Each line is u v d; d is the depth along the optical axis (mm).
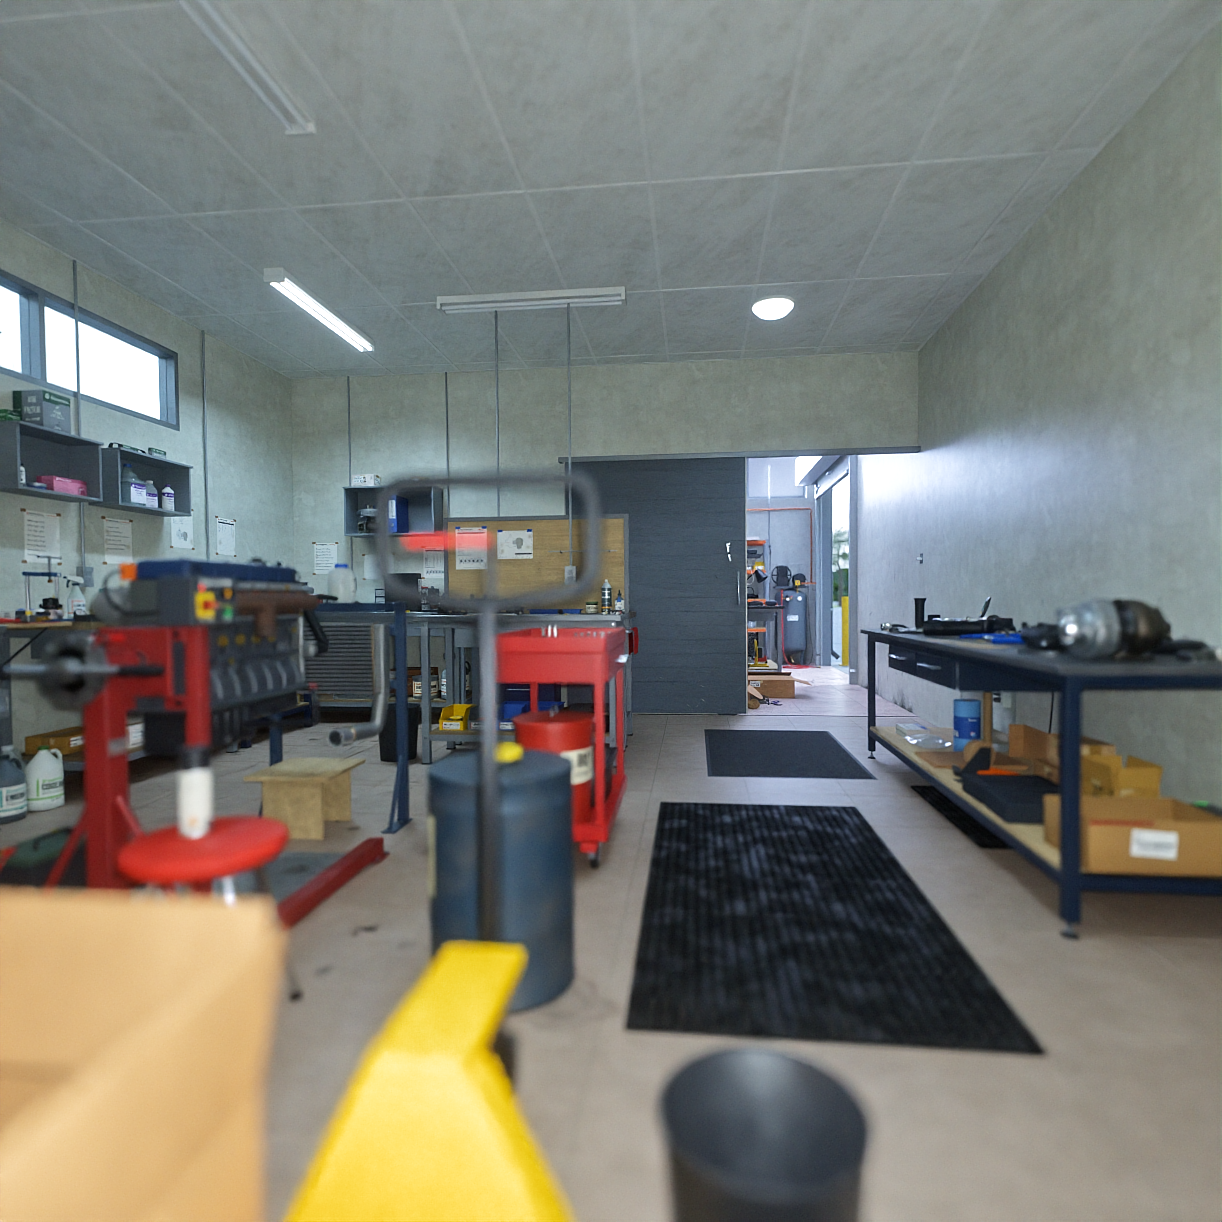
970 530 4807
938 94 2900
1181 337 2733
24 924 860
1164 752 2842
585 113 2989
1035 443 3891
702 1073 1044
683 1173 869
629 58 2690
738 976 1875
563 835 1809
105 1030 830
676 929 2129
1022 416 4043
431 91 2855
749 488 11037
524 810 1720
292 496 6510
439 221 3827
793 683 7084
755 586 10979
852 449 5900
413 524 6393
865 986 1811
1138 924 2173
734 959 1957
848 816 3220
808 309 5033
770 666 8299
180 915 841
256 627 2379
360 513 6238
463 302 4747
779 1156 1047
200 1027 666
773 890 2407
